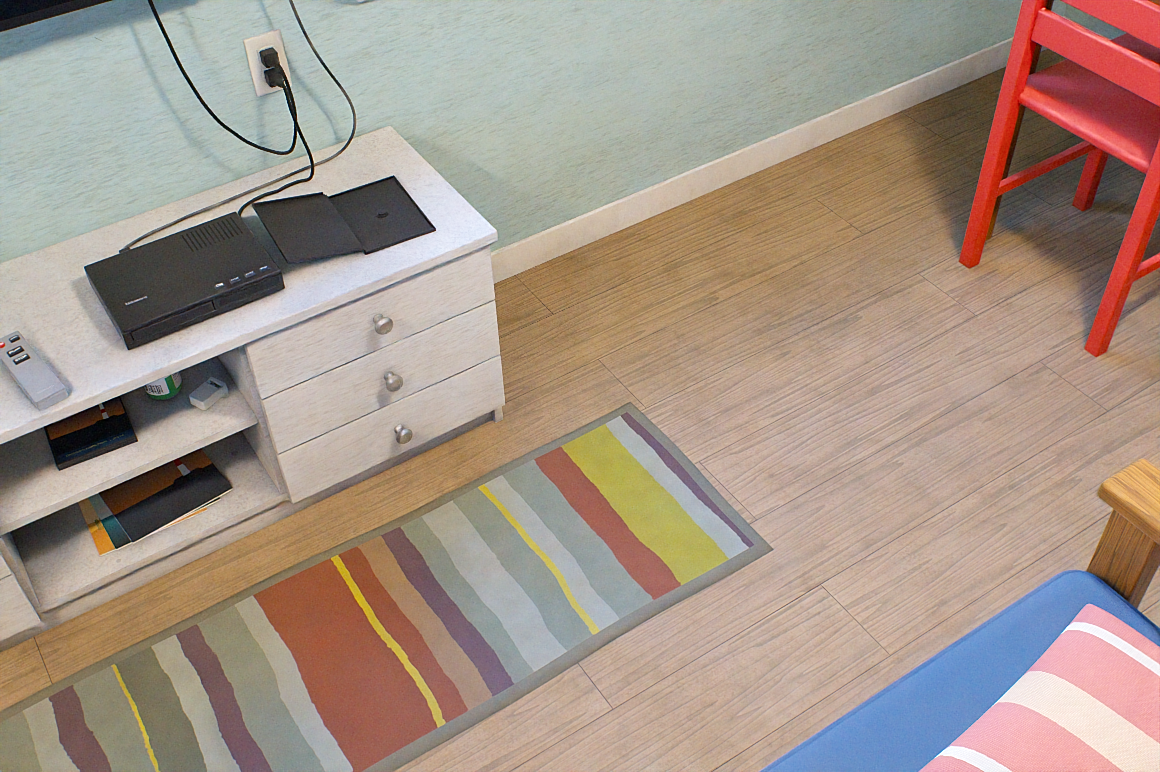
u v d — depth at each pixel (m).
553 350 2.656
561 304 2.766
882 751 1.467
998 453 2.407
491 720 2.014
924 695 1.520
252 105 2.223
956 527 2.277
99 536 2.210
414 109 2.427
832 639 2.109
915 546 2.248
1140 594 1.669
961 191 3.035
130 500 2.260
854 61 3.093
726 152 3.024
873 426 2.468
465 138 2.542
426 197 2.223
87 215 2.169
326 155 2.330
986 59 3.383
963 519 2.291
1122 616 1.596
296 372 2.093
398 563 2.245
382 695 2.047
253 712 2.030
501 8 2.402
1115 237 2.888
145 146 2.154
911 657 2.079
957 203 3.000
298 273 2.074
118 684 2.076
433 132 2.487
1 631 2.065
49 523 2.241
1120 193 3.012
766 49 2.888
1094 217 2.945
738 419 2.492
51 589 2.133
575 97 2.644
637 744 1.976
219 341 1.955
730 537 2.268
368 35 2.272
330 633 2.139
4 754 1.987
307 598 2.194
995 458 2.398
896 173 3.098
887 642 2.102
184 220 2.192
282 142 2.304
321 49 2.235
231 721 2.019
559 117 2.652
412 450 2.427
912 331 2.670
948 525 2.281
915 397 2.524
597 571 2.220
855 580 2.197
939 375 2.569
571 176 2.776
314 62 2.242
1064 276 2.790
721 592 2.186
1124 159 2.353
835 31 2.987
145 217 2.201
